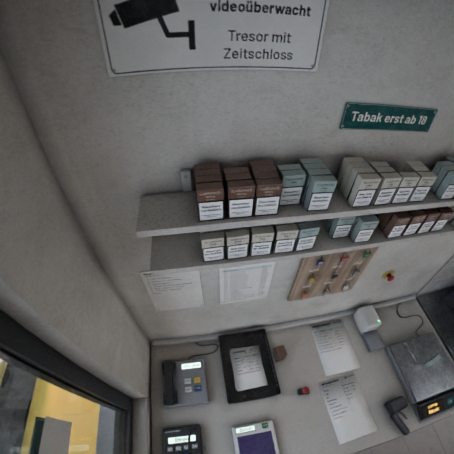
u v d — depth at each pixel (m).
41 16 0.350
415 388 1.118
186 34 0.419
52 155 0.531
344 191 0.659
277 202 0.580
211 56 0.454
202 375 1.187
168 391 1.094
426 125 0.636
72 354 0.608
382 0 0.414
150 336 1.277
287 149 0.636
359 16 0.433
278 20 0.423
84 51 0.405
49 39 0.377
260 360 1.279
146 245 0.793
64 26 0.369
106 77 0.446
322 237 0.764
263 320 1.343
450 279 1.506
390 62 0.506
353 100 0.564
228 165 0.642
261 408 1.120
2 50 0.368
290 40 0.452
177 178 0.642
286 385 1.199
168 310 1.104
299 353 1.319
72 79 0.433
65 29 0.373
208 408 1.114
